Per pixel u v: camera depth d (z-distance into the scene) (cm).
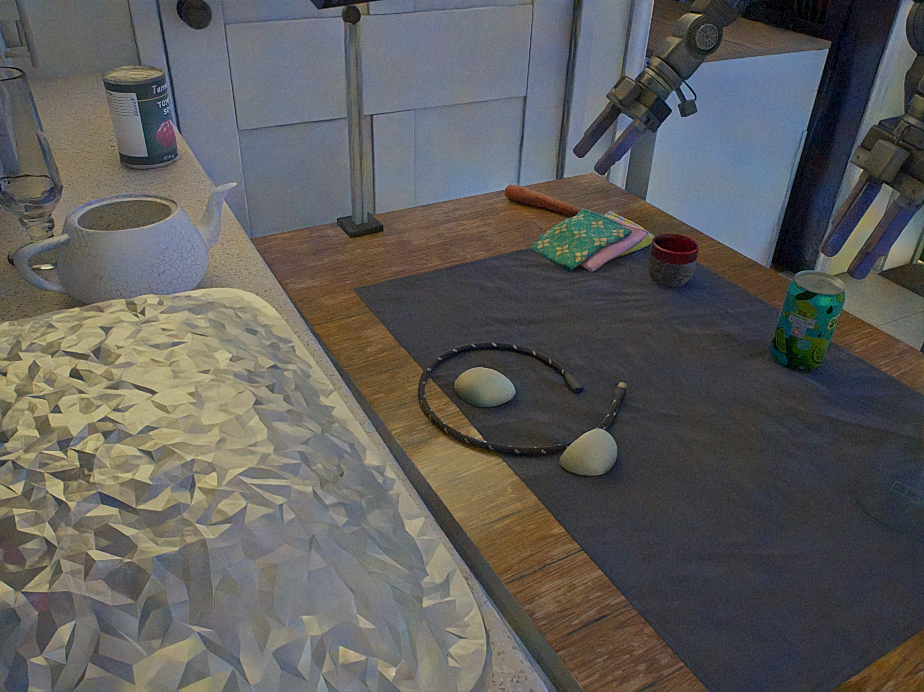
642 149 229.5
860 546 75.0
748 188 252.5
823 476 83.1
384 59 162.1
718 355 101.9
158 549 33.2
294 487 37.5
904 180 85.3
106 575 32.3
